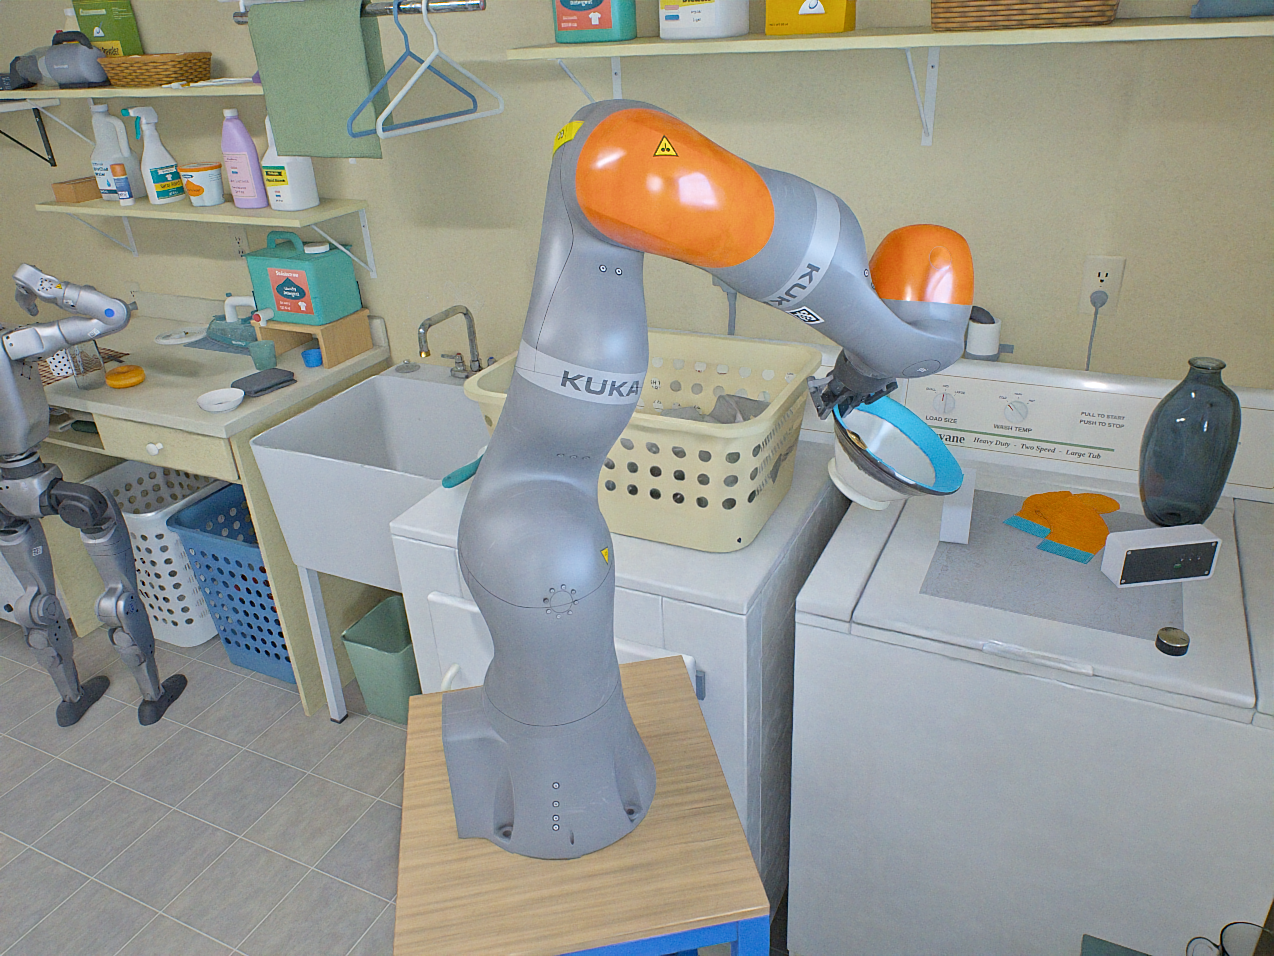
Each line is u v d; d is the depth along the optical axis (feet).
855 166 6.243
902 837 5.051
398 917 3.507
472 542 3.315
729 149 6.565
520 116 7.163
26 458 7.599
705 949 6.113
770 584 5.012
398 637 8.941
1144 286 5.796
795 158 6.393
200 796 7.816
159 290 9.863
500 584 3.207
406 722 8.427
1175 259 5.660
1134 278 5.801
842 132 6.187
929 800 4.861
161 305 9.841
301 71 6.444
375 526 7.001
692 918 3.437
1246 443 5.269
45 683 9.286
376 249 8.342
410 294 8.392
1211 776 4.113
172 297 9.711
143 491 10.338
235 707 8.808
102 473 9.720
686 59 6.429
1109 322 5.971
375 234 8.274
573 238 3.110
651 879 3.599
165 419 7.489
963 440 5.920
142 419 7.625
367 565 7.278
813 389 4.261
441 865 3.710
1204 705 3.988
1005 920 4.984
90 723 8.714
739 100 6.390
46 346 7.159
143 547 9.056
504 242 7.717
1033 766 4.494
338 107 6.439
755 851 5.639
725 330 7.179
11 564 8.147
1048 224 5.883
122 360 8.683
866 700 4.763
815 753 5.066
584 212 2.915
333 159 8.122
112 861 7.254
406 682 8.197
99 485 7.932
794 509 5.475
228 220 7.843
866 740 4.874
